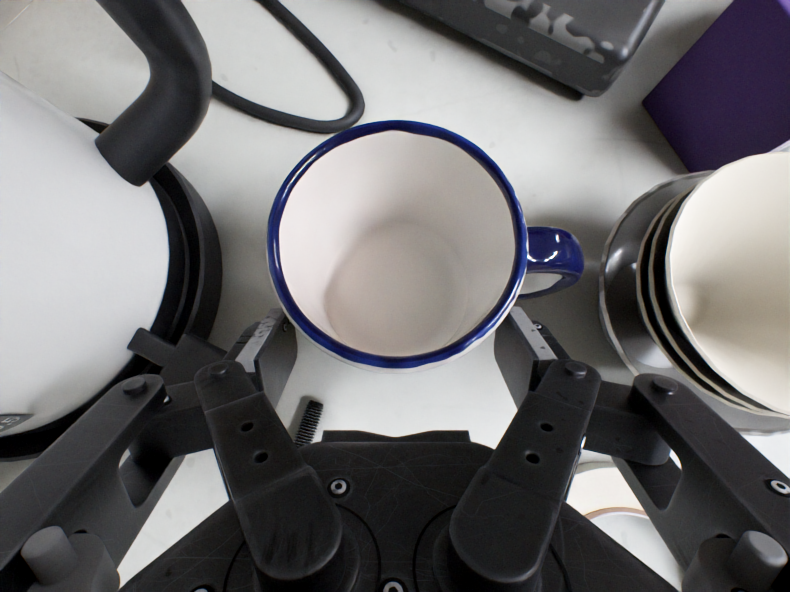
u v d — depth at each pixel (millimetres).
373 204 178
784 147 189
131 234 159
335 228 178
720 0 239
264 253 216
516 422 73
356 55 238
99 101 236
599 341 204
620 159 222
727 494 65
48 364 139
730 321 174
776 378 142
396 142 133
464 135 227
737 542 63
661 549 185
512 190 120
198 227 195
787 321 158
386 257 207
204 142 229
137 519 83
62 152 135
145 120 155
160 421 92
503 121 228
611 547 57
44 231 123
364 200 171
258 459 67
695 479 72
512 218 120
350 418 199
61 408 162
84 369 154
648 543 186
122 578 188
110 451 76
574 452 66
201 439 97
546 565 55
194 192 211
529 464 64
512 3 198
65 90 237
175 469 98
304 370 204
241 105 225
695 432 76
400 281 204
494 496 55
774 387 136
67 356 143
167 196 203
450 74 234
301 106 232
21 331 124
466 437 79
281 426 73
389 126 126
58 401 156
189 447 97
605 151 223
